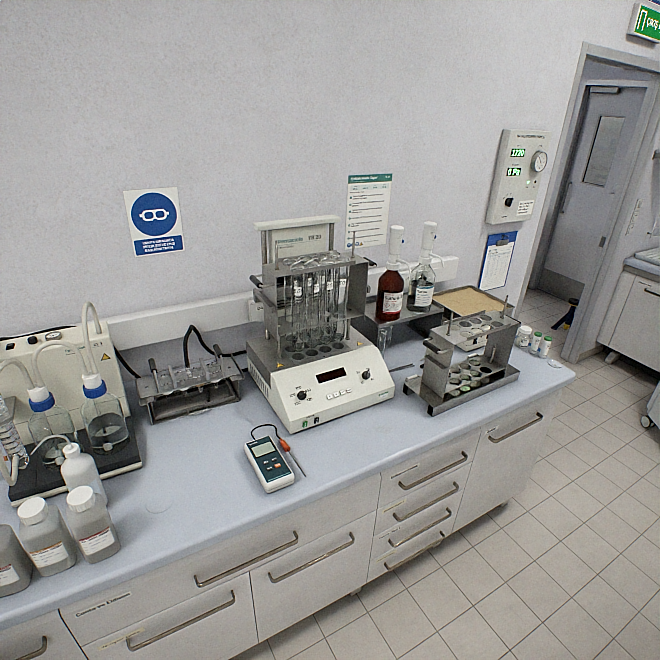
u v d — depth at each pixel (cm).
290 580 131.2
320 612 164.6
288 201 150.8
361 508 132.9
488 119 180.4
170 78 115.7
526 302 441.4
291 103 135.9
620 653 151.8
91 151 113.9
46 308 125.5
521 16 165.1
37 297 122.9
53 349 107.1
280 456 115.9
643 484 227.3
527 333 177.7
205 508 104.5
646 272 295.8
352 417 137.5
